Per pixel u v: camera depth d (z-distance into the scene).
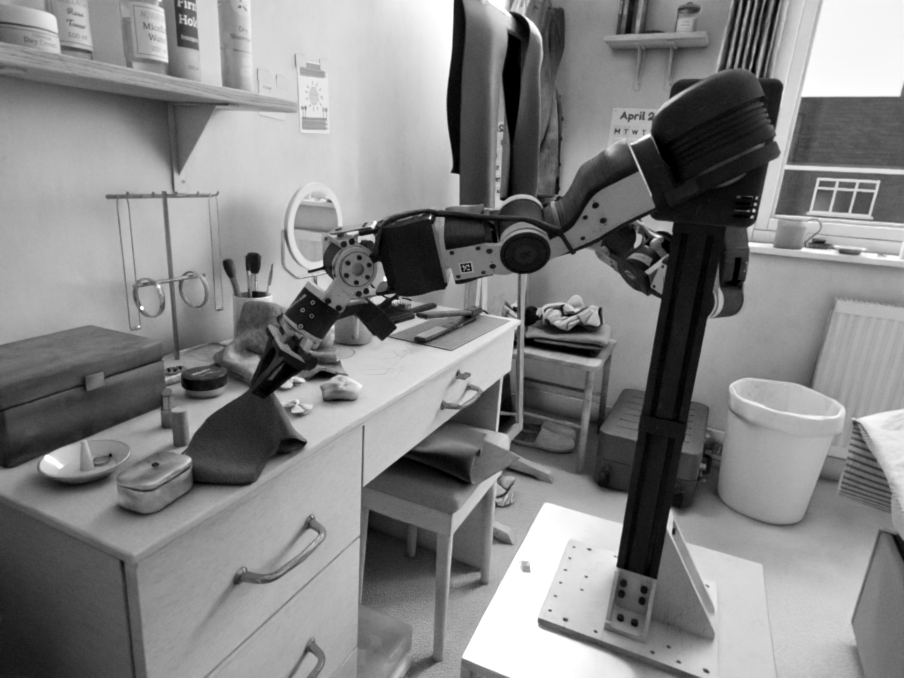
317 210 1.234
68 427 0.731
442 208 1.979
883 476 1.435
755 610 0.942
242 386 0.954
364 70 1.460
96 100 0.889
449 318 1.455
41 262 0.859
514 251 0.650
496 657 0.816
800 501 2.014
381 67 1.522
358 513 0.939
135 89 0.816
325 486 0.838
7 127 0.792
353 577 0.963
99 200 0.919
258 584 0.741
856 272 2.198
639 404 2.442
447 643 1.438
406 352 1.180
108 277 0.954
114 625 0.605
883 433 1.288
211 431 0.716
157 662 0.614
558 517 1.154
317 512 0.832
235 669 0.731
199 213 1.091
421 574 1.671
